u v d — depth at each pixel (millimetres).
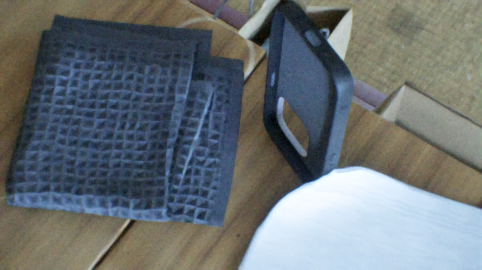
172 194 764
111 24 853
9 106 814
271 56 732
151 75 812
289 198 758
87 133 785
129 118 792
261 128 813
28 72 830
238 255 760
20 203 768
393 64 1700
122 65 816
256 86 832
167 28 853
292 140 802
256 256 755
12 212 770
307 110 744
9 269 748
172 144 780
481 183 796
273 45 725
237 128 808
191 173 781
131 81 809
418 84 1682
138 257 756
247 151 803
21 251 755
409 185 789
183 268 753
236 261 757
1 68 831
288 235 764
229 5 1746
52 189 757
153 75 812
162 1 870
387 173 798
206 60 837
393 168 800
